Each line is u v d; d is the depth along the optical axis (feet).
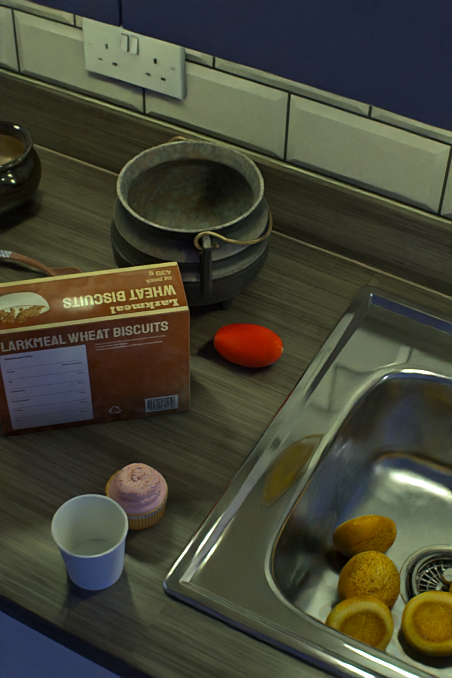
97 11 2.603
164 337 3.549
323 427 3.828
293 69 2.433
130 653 3.178
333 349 4.062
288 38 2.383
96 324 3.441
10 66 4.732
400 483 4.282
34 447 3.715
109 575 3.284
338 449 3.908
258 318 4.188
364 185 4.198
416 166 4.004
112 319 3.446
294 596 3.877
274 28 2.384
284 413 3.833
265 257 4.090
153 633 3.228
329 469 3.884
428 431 4.203
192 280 3.901
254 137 4.305
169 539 3.469
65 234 4.505
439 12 2.156
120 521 3.301
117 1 2.553
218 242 3.859
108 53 4.351
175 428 3.794
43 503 3.551
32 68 4.665
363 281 4.353
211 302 4.029
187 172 4.278
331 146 4.142
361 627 3.685
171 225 4.393
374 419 4.134
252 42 2.439
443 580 3.905
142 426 3.796
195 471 3.665
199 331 4.130
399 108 2.360
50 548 3.429
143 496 3.387
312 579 3.952
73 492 3.587
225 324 4.160
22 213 4.595
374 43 2.282
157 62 4.255
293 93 4.089
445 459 4.250
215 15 2.439
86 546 3.418
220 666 3.157
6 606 3.331
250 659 3.176
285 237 4.523
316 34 2.340
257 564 3.424
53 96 4.667
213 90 4.249
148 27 2.558
